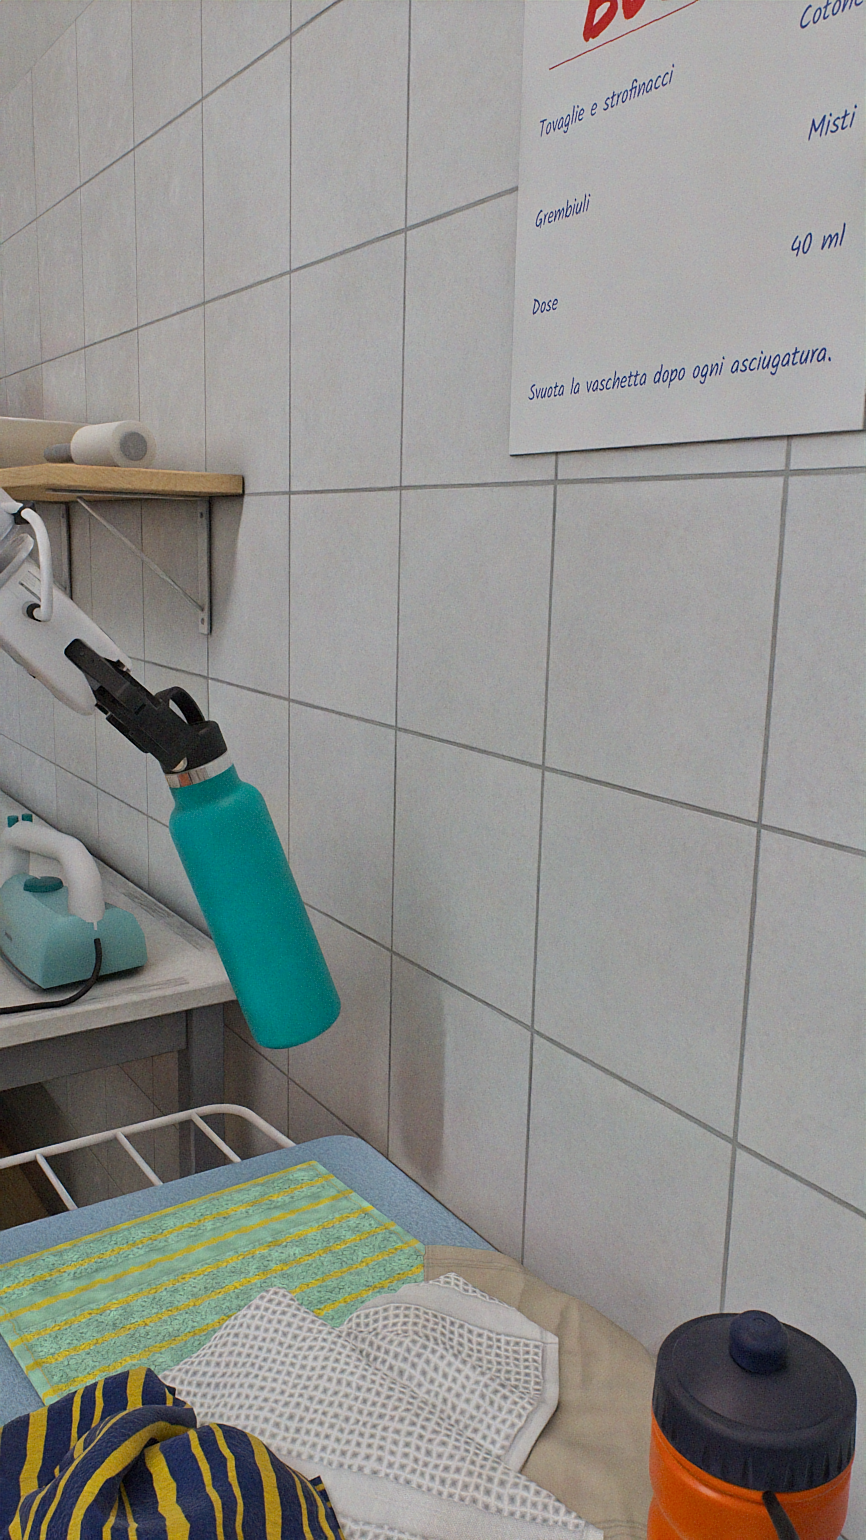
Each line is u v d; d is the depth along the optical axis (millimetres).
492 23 831
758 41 642
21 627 739
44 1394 664
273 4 1086
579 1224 863
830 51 606
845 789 640
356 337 1015
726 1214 740
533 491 837
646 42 709
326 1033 1169
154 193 1349
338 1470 592
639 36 713
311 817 1158
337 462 1059
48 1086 2054
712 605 708
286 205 1097
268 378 1156
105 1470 531
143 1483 549
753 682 687
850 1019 650
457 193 881
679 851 747
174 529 1382
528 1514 570
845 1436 405
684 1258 774
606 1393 670
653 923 772
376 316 986
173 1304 744
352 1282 771
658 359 722
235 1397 637
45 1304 741
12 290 1838
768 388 656
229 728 1301
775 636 671
